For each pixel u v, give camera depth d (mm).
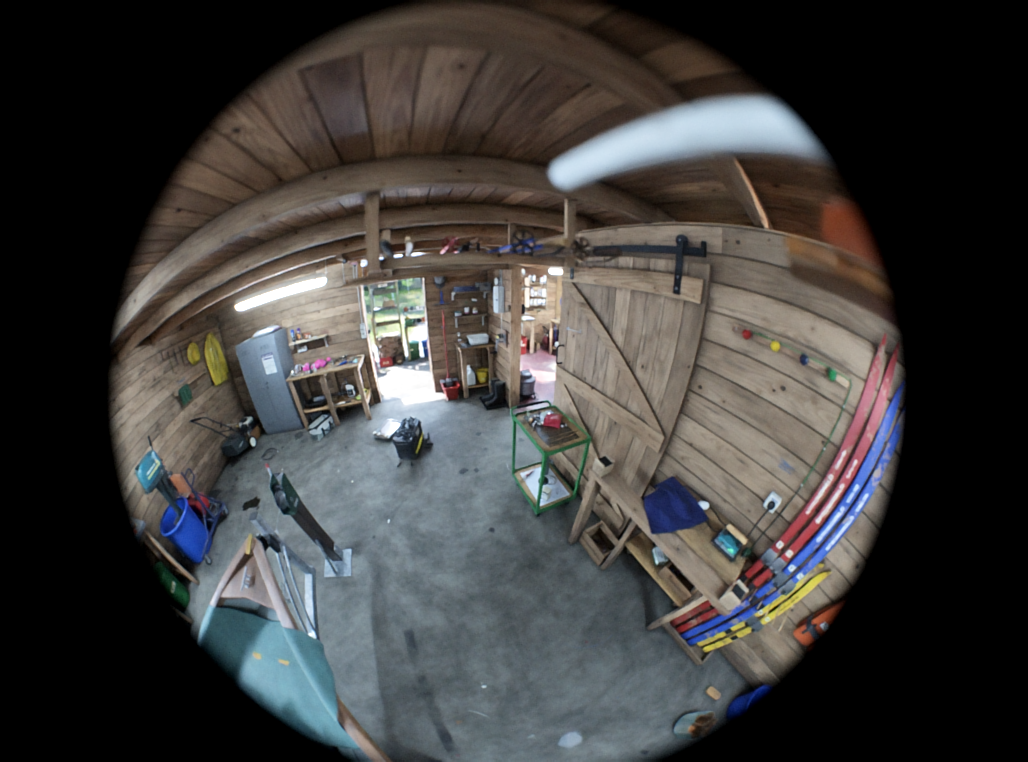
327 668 272
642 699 423
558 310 6212
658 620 854
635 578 1294
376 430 2908
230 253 603
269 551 1142
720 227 636
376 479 2234
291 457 2316
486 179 663
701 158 264
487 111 342
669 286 970
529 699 585
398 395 3962
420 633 970
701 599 611
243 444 2087
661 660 646
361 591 1157
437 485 2242
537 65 168
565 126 404
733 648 409
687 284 871
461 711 489
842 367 257
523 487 2055
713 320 830
